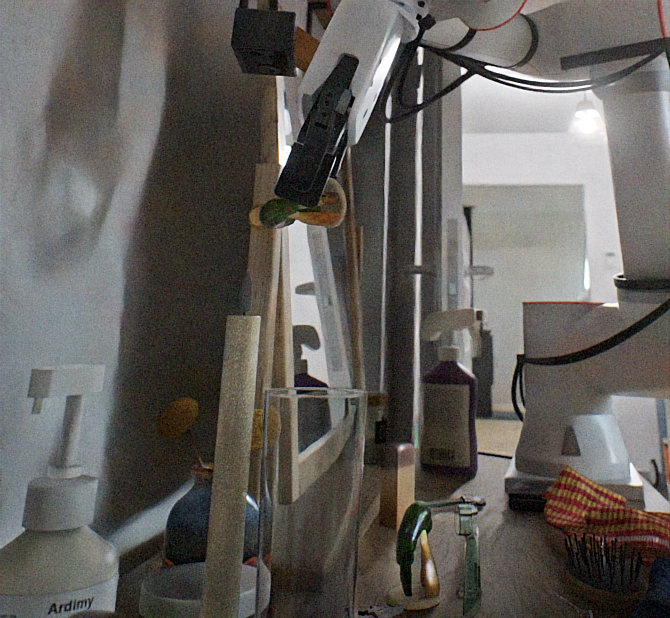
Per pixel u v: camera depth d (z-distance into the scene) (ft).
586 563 1.837
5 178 1.589
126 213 2.112
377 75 1.833
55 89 1.779
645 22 3.162
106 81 2.016
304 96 1.788
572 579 1.864
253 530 1.684
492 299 34.331
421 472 3.436
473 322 3.564
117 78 2.076
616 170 3.240
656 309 2.971
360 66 1.787
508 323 34.313
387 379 7.129
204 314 2.665
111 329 2.016
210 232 2.737
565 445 3.105
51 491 1.137
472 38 2.857
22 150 1.649
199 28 2.671
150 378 2.238
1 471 1.558
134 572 1.978
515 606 1.785
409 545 1.781
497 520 2.591
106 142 2.010
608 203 18.375
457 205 4.660
